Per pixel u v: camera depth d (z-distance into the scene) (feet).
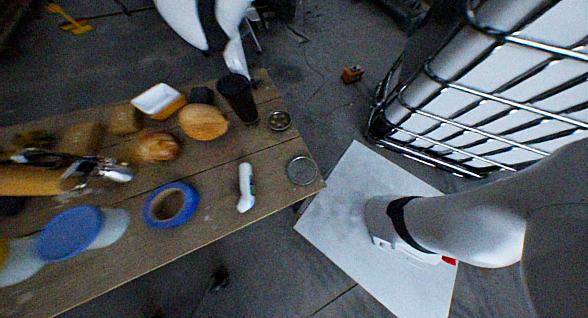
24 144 1.180
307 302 2.878
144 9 7.295
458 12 2.073
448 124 3.011
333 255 1.190
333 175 1.490
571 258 0.313
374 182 1.481
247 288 2.920
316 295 2.931
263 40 6.735
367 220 1.294
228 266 3.056
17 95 4.653
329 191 1.416
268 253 3.192
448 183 4.140
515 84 2.007
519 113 2.340
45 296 0.860
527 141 2.691
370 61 6.475
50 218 1.030
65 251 0.805
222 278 2.799
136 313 2.684
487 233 0.591
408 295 1.105
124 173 1.123
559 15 1.472
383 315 2.855
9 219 1.014
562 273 0.319
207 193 1.162
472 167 4.056
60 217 0.874
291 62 6.141
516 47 1.762
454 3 2.298
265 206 1.143
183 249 0.995
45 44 5.792
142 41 6.213
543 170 0.481
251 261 3.114
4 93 4.659
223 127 1.231
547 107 2.134
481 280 3.189
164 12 0.561
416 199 0.928
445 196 0.759
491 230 0.588
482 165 3.608
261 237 3.317
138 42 6.169
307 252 3.239
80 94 4.806
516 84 2.002
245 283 2.952
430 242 0.754
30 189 0.955
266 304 2.833
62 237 0.832
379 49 6.932
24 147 1.182
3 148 1.227
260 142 1.388
